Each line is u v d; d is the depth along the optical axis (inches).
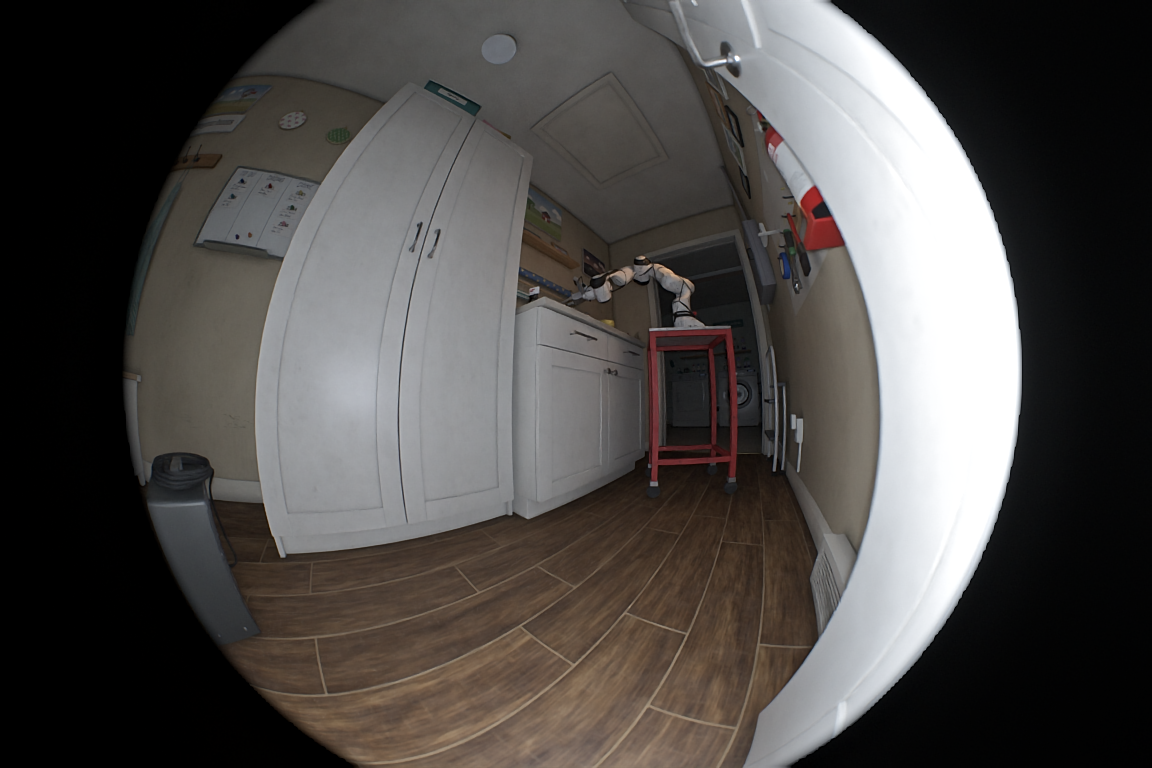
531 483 34.50
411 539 23.09
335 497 16.42
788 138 5.05
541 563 22.73
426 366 27.72
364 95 21.45
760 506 29.78
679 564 20.61
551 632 12.37
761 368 66.46
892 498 2.45
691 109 36.57
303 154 16.76
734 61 4.08
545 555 24.49
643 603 15.37
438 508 25.93
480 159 33.94
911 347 2.31
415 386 26.09
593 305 93.30
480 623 12.43
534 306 37.83
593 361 46.85
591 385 46.21
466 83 29.67
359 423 20.34
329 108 16.14
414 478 24.31
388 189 21.96
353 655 4.68
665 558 22.34
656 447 43.40
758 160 22.81
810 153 4.21
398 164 22.27
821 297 18.53
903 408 2.67
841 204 3.96
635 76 30.05
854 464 11.62
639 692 6.19
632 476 57.66
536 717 4.53
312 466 15.12
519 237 41.09
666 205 78.82
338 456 17.76
